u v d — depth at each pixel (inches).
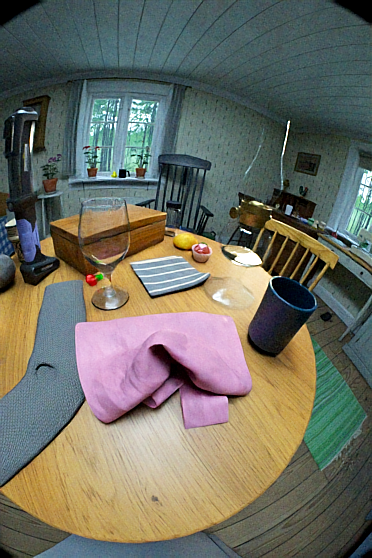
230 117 60.59
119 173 64.46
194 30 13.12
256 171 81.88
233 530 10.33
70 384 6.54
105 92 41.85
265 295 9.41
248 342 10.95
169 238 22.71
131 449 5.18
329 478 15.62
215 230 98.39
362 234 43.83
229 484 4.28
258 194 91.00
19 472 2.40
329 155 55.39
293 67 19.49
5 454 2.56
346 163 48.19
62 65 19.27
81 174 62.78
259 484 4.16
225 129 64.42
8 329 7.84
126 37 14.32
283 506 13.15
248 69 28.68
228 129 64.63
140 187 72.60
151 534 2.11
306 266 67.02
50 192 50.04
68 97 35.65
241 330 11.74
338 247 50.62
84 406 6.17
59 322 9.16
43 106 31.25
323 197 66.34
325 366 42.25
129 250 17.02
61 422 5.05
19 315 8.97
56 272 13.46
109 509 2.73
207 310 12.88
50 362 7.04
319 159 61.13
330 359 44.74
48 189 49.34
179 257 18.50
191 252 20.25
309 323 58.33
